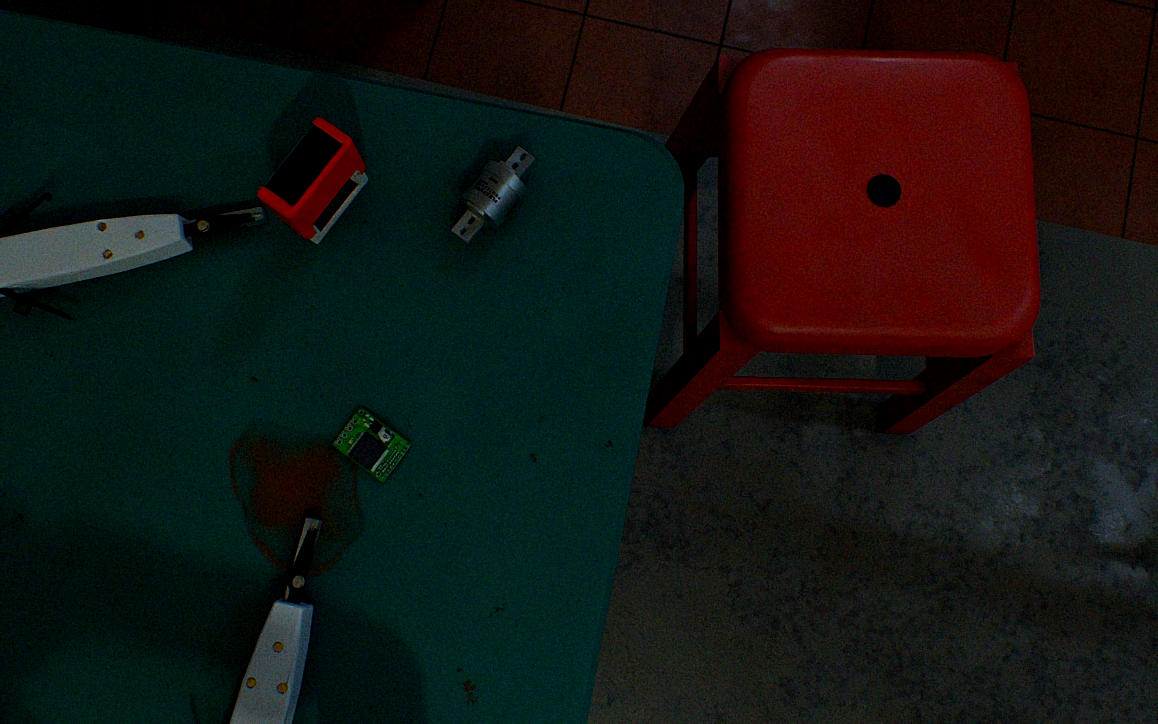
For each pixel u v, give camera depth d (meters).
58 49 0.616
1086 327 1.322
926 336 0.861
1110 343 1.319
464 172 0.603
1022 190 0.881
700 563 1.268
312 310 0.588
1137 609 1.259
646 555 1.269
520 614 0.558
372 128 0.607
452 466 0.572
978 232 0.878
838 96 0.899
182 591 0.559
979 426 1.299
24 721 0.547
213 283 0.590
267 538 0.564
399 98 0.611
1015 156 0.887
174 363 0.582
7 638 0.555
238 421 0.576
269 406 0.578
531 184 0.601
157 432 0.575
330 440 0.574
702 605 1.259
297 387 0.580
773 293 0.865
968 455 1.292
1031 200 0.882
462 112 0.609
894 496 1.283
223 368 0.581
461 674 0.552
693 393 1.079
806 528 1.276
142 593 0.559
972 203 0.882
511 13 1.399
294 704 0.542
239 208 0.598
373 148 0.605
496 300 0.589
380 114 0.609
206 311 0.587
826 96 0.899
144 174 0.602
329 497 0.569
